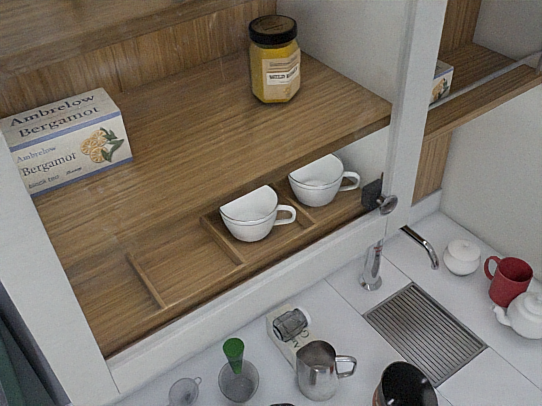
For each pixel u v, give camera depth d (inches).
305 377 44.06
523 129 48.31
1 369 28.07
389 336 49.97
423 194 58.91
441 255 57.02
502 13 45.38
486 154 53.07
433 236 59.13
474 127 52.95
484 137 52.42
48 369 39.62
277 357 48.85
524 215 52.21
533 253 53.20
